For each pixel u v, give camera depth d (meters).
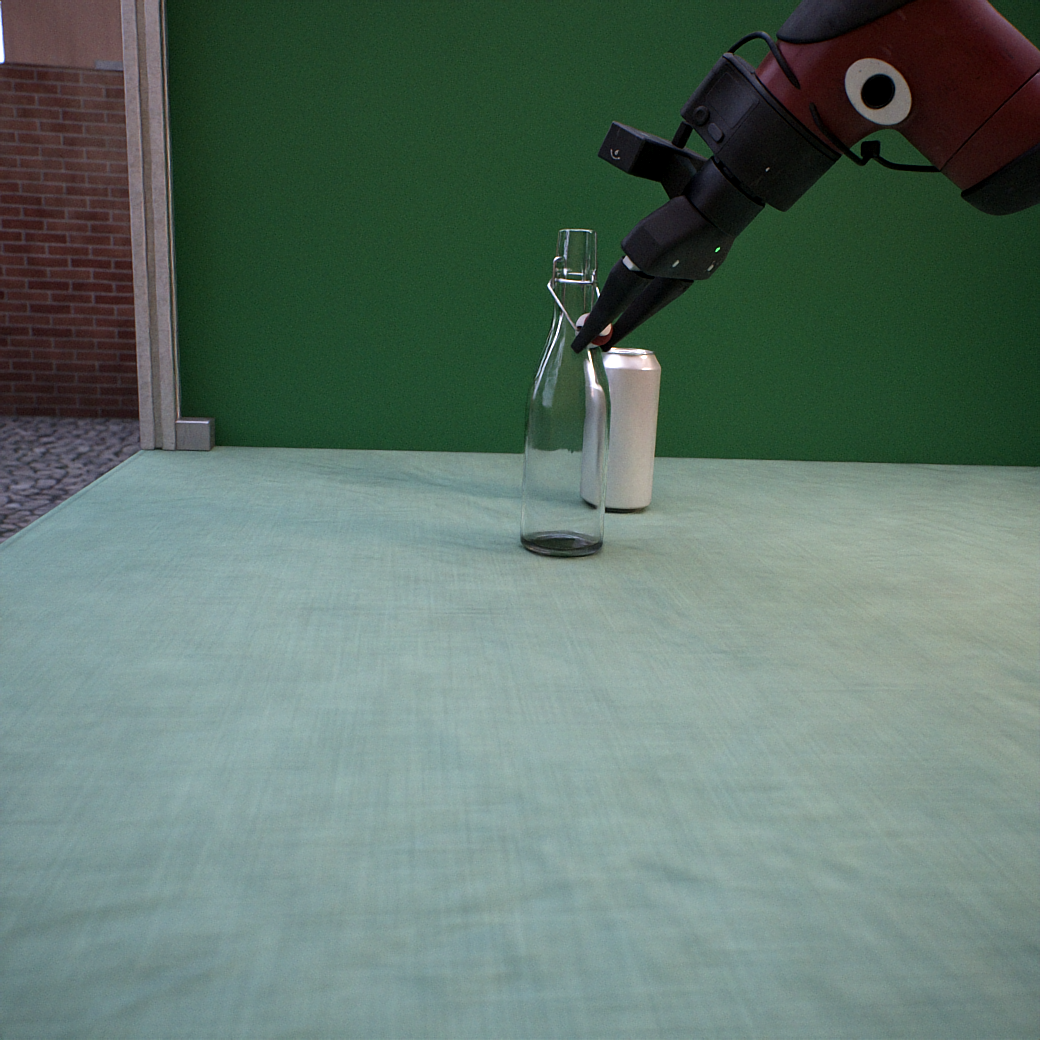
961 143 0.621
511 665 0.598
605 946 0.352
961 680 0.607
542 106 1.192
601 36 1.181
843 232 1.266
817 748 0.509
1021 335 1.323
